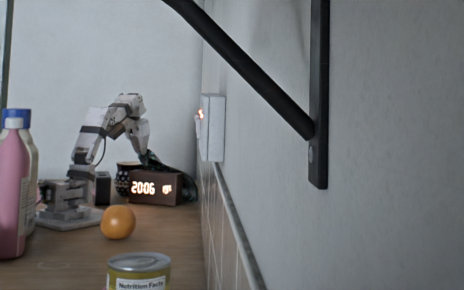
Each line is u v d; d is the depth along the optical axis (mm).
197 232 1448
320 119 260
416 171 161
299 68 332
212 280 904
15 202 1211
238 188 658
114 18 2238
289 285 338
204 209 1297
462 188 135
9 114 1378
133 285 774
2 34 2360
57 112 2183
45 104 2181
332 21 261
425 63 158
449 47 144
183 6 266
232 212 657
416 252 159
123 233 1350
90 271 1142
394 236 176
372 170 199
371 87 203
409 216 165
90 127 1624
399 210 173
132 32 2240
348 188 226
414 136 164
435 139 150
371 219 198
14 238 1205
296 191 328
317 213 276
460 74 138
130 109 1735
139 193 1757
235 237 566
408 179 167
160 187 1743
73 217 1500
